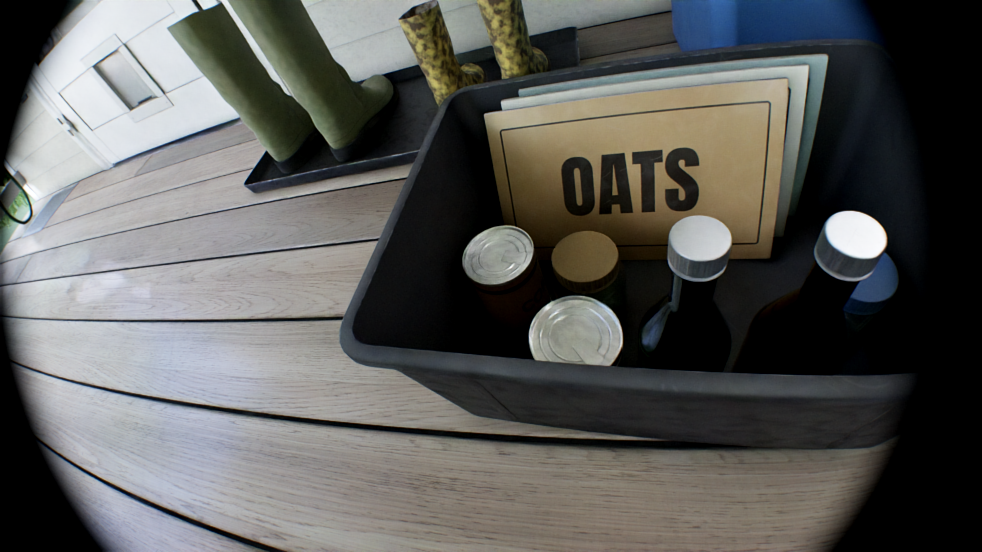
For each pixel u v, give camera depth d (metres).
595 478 0.358
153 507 0.480
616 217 0.461
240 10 0.609
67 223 1.330
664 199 0.433
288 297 0.648
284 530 0.413
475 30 0.950
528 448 0.394
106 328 0.782
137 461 0.534
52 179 1.673
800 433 0.267
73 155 1.510
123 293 0.845
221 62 0.706
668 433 0.330
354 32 0.991
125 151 1.439
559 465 0.375
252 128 0.815
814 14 0.431
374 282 0.325
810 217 0.438
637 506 0.332
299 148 0.885
